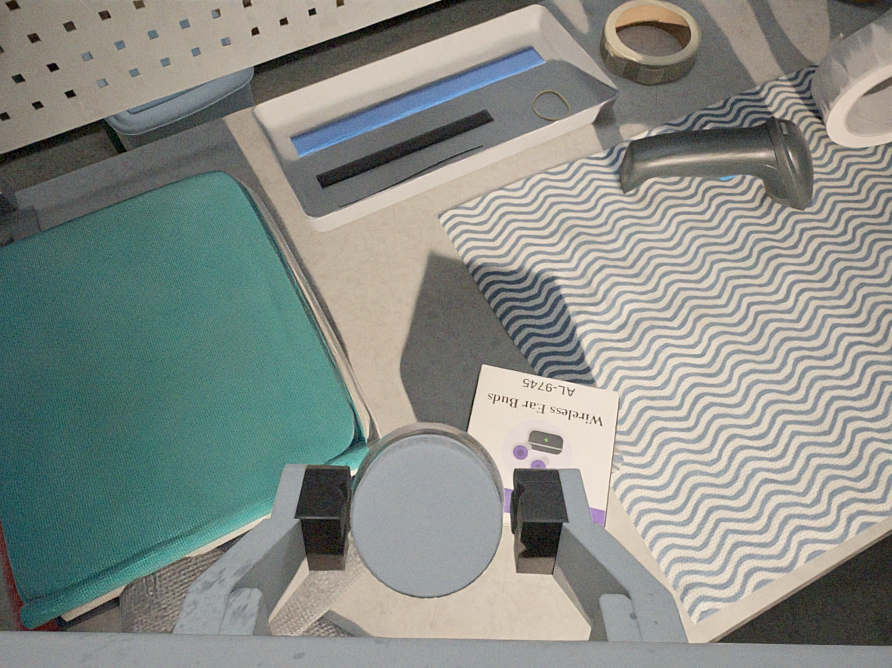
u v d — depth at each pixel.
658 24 0.682
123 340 0.468
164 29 0.495
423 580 0.125
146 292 0.488
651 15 0.676
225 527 0.403
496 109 0.632
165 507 0.408
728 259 0.555
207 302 0.482
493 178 0.599
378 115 0.629
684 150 0.538
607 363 0.513
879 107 0.604
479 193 0.592
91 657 0.099
